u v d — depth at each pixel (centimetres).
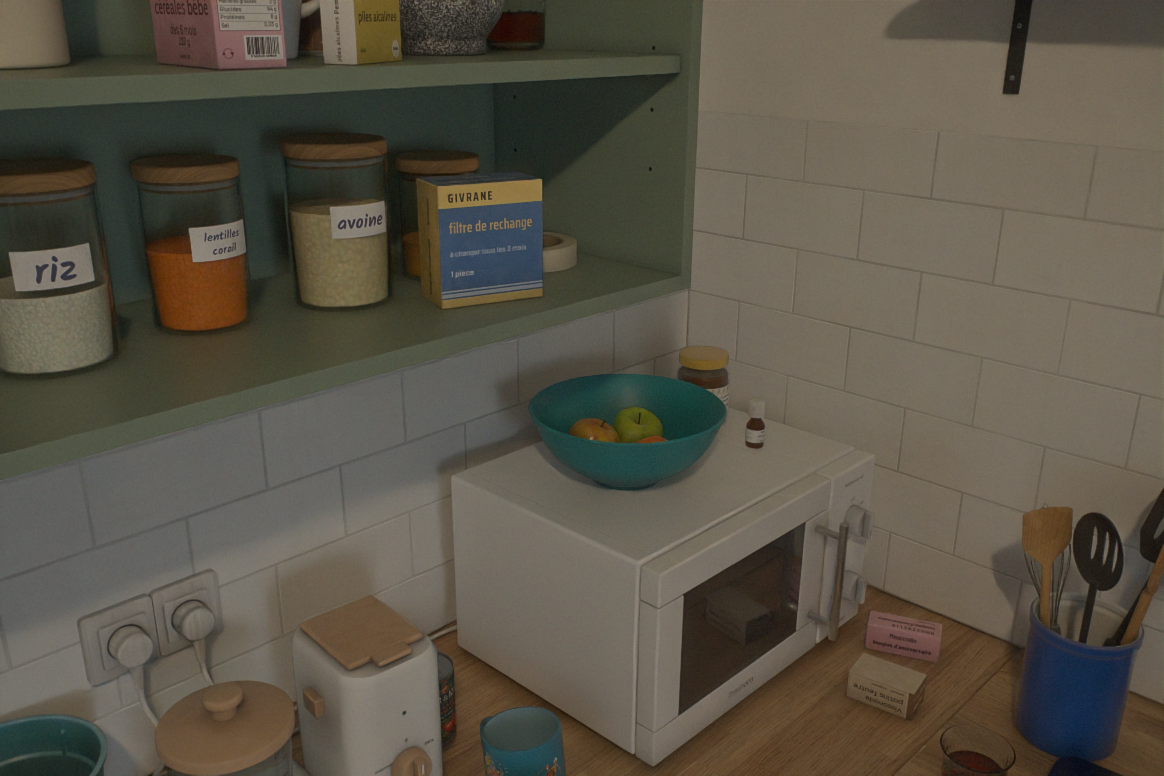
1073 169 126.1
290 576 128.2
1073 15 122.7
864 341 151.9
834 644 146.9
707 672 125.8
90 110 96.9
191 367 85.5
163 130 102.2
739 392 170.3
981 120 133.1
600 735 128.0
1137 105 120.3
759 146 156.2
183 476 114.4
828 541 138.9
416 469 138.8
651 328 167.8
